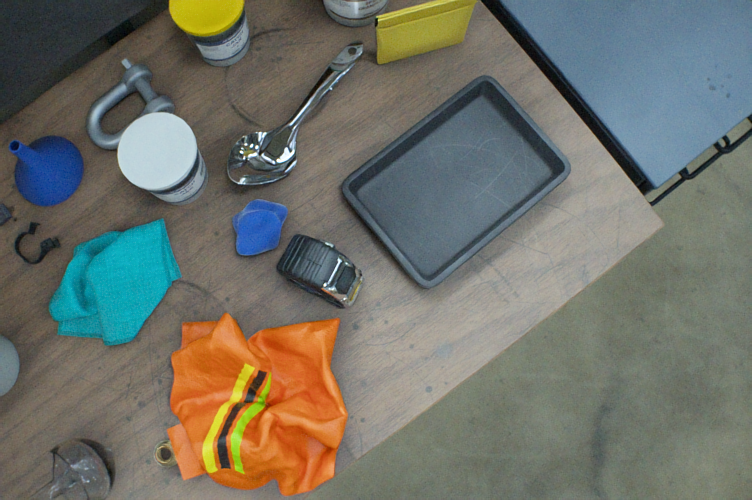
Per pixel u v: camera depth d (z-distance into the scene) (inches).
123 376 31.23
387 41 31.52
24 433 30.74
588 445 64.85
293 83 33.78
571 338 66.73
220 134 33.32
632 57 34.86
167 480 30.38
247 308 31.79
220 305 31.81
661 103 34.39
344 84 33.75
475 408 65.58
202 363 29.46
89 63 34.09
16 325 31.67
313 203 32.67
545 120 33.38
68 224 32.55
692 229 68.65
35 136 33.39
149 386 31.15
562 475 64.36
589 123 35.51
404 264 30.92
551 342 66.67
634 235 32.33
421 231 32.28
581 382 65.95
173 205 32.69
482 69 33.88
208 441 28.24
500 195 32.58
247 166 32.29
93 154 33.19
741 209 69.02
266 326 31.63
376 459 64.76
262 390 29.75
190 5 30.19
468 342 31.46
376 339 31.51
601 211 32.54
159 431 30.78
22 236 32.29
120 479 30.38
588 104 34.43
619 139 34.03
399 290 31.91
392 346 31.45
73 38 31.72
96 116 32.84
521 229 32.40
